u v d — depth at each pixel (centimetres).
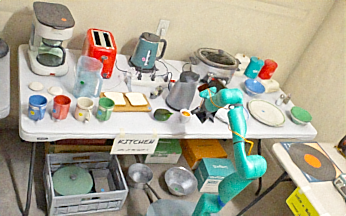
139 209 234.3
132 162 265.3
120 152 184.2
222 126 208.3
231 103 153.1
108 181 241.5
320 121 280.7
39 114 161.5
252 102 236.5
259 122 224.9
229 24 255.1
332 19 274.5
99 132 171.3
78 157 238.2
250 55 281.9
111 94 192.4
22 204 210.2
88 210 220.7
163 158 270.2
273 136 221.4
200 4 236.5
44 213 210.2
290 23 273.4
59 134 163.9
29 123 160.8
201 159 265.6
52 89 181.9
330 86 273.7
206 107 168.3
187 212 206.9
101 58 194.2
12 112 244.4
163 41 225.8
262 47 280.4
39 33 177.8
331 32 274.9
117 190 232.9
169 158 272.1
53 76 193.4
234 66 237.1
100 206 218.6
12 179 221.1
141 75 210.5
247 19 257.4
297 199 191.7
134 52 223.5
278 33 276.2
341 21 267.2
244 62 257.0
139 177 255.3
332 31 274.1
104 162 243.8
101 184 238.9
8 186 216.4
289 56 297.1
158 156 267.2
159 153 265.3
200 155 276.3
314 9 272.0
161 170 268.5
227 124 211.6
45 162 221.5
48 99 175.5
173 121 196.7
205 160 262.9
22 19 204.8
